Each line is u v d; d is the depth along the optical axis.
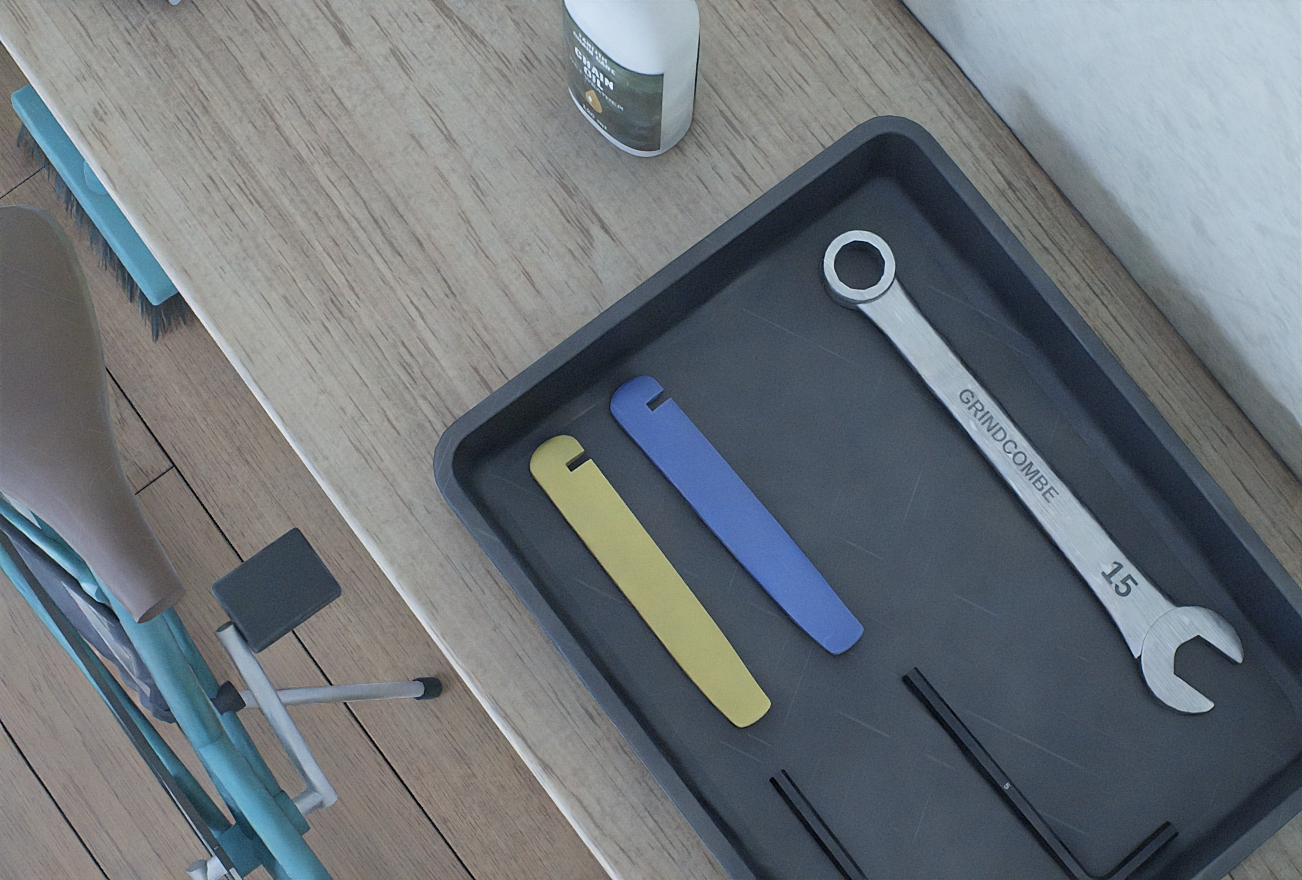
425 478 0.751
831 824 0.722
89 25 0.789
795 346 0.760
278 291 0.766
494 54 0.788
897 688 0.732
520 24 0.791
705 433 0.752
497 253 0.771
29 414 1.375
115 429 2.315
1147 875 0.717
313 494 2.301
